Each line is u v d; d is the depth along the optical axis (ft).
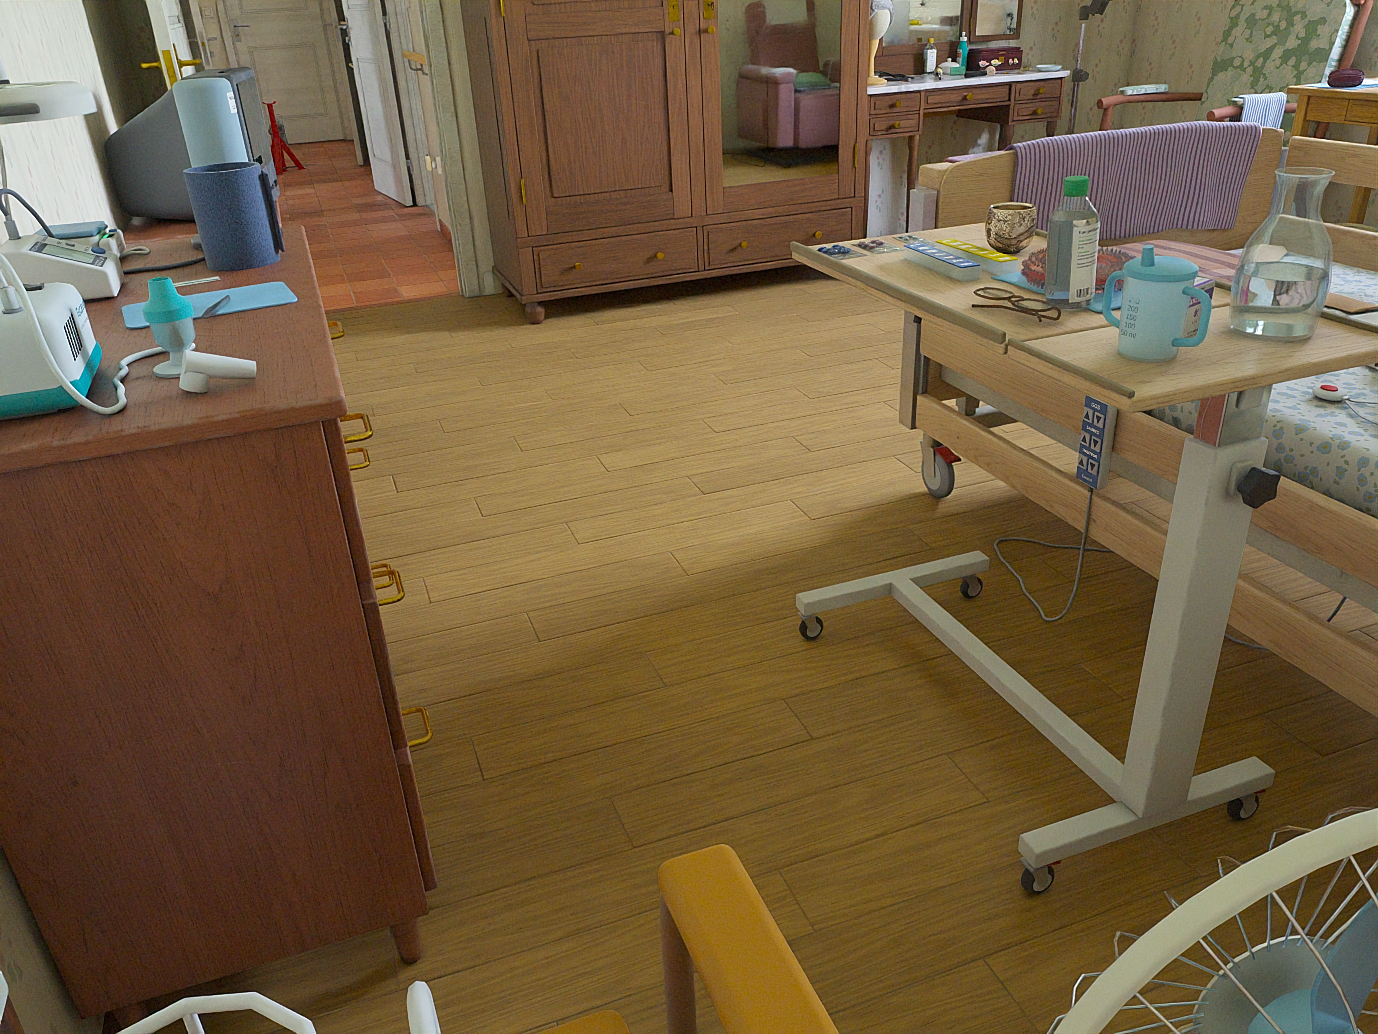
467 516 8.682
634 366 11.917
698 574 7.647
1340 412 5.233
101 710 3.613
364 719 3.990
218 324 4.255
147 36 12.408
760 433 9.974
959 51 15.708
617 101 12.701
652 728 6.084
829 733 5.969
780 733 5.989
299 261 5.231
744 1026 1.683
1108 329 4.281
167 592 3.521
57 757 3.629
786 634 6.891
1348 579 4.987
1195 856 5.021
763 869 5.078
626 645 6.866
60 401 3.337
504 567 7.879
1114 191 7.780
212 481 3.419
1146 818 4.838
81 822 3.762
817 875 5.028
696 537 8.160
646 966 4.608
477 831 5.403
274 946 4.289
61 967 3.983
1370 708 4.762
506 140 12.439
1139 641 6.629
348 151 30.422
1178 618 4.322
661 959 4.637
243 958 4.260
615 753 5.901
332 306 14.928
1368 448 4.845
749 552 7.905
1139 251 7.270
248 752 3.877
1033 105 15.264
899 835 5.235
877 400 10.600
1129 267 3.834
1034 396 6.594
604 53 12.419
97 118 9.200
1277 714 5.929
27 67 6.893
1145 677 4.584
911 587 6.725
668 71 12.755
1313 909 4.710
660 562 7.833
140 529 3.403
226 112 5.390
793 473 9.132
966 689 6.272
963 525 8.126
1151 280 3.761
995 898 4.852
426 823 5.473
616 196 13.200
